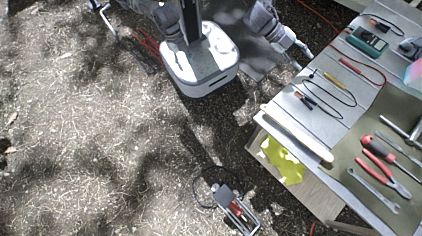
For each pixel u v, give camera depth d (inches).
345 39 31.26
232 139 51.46
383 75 28.59
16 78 59.62
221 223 44.48
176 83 53.57
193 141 51.64
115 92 57.27
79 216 45.26
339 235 43.27
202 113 54.56
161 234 43.72
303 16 67.05
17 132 53.11
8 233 44.07
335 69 29.18
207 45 50.13
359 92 27.71
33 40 64.85
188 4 40.07
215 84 50.71
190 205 45.92
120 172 48.86
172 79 55.25
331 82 28.37
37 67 60.97
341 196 22.73
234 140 51.51
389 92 27.54
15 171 49.25
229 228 43.82
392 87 27.84
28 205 46.27
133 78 58.97
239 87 57.25
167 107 55.13
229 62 48.11
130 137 52.18
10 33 65.49
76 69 60.38
